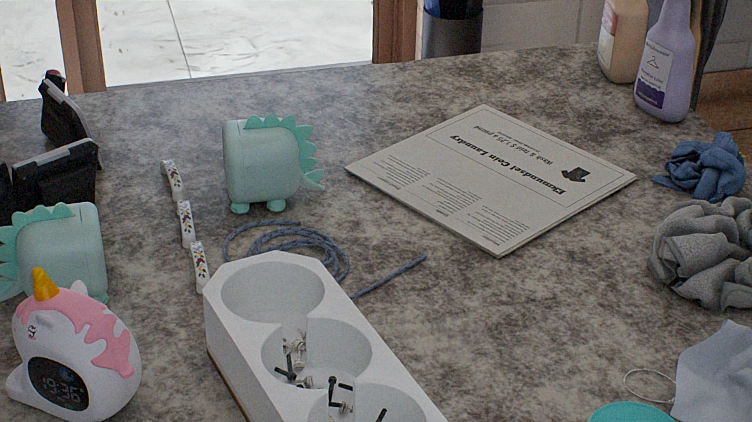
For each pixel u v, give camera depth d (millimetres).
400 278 1410
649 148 1692
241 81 1855
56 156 1441
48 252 1284
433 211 1523
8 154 1647
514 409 1216
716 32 3252
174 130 1715
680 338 1321
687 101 1737
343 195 1569
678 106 1734
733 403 1224
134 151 1660
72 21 3168
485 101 1810
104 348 1152
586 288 1399
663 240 1382
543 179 1597
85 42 3283
